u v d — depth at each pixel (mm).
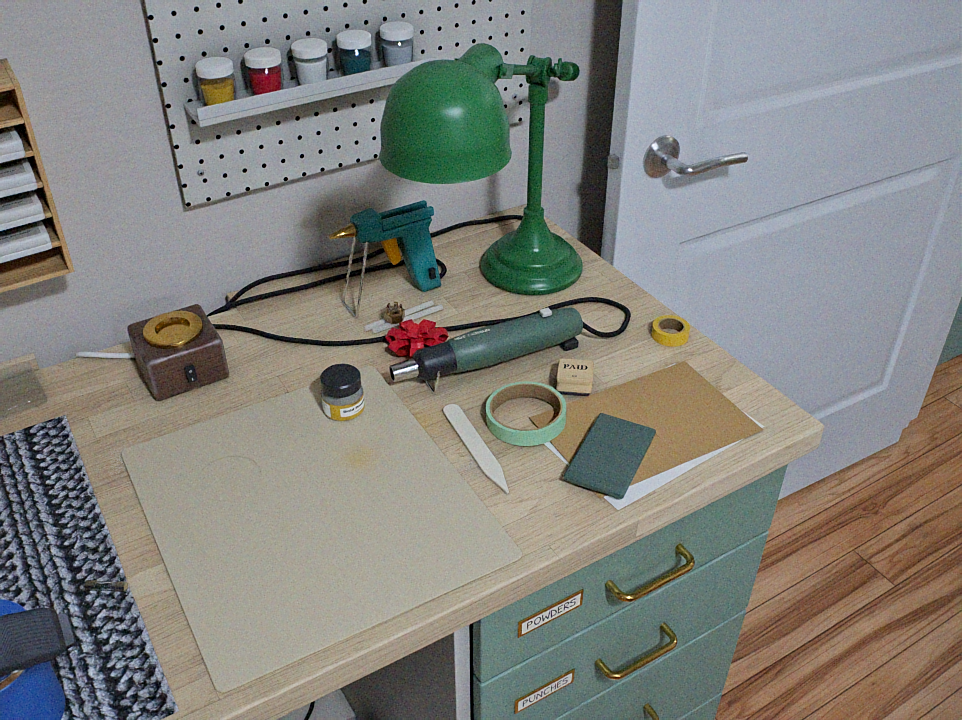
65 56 997
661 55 1242
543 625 964
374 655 814
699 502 974
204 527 914
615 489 937
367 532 909
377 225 1143
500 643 939
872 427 2142
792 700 1716
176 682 779
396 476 970
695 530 1029
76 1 974
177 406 1061
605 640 1056
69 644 607
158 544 896
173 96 1059
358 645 809
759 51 1328
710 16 1246
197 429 1027
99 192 1097
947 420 2334
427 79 798
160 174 1126
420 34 1182
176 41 1028
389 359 1129
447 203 1380
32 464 984
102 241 1132
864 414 2087
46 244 998
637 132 1295
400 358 1131
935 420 2334
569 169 1470
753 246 1563
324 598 847
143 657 797
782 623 1853
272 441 1012
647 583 1036
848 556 1988
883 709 1698
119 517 926
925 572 1951
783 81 1386
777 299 1680
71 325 1168
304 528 913
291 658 796
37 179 977
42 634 578
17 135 938
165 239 1175
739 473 987
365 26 1137
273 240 1258
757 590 1919
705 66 1301
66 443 1010
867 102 1505
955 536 2029
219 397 1073
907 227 1767
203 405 1062
